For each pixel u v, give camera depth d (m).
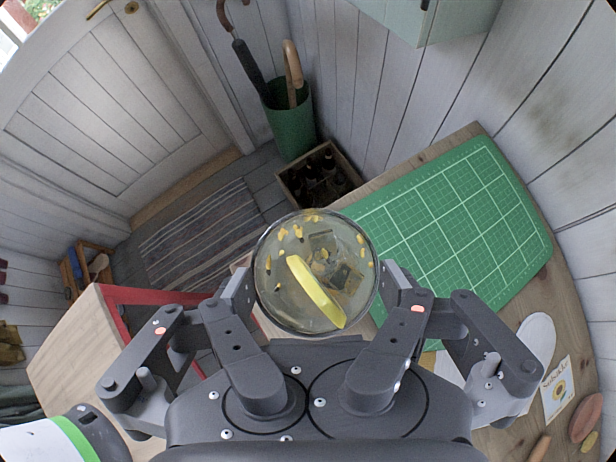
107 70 0.603
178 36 0.588
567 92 0.172
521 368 0.053
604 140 0.149
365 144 0.878
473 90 0.331
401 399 0.056
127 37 0.550
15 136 0.483
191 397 0.060
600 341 0.223
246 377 0.059
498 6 0.179
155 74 0.751
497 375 0.060
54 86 0.490
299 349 0.081
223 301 0.110
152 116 0.910
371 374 0.057
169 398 0.069
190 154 1.243
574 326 0.254
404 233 0.318
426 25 0.190
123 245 1.324
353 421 0.052
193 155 1.263
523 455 0.211
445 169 0.332
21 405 0.364
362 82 0.639
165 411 0.059
